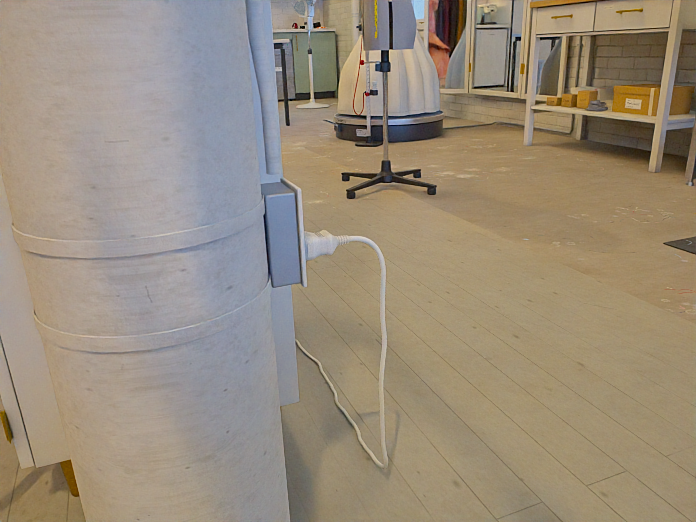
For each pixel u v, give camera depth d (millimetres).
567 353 1270
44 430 822
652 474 909
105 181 466
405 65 4090
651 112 3045
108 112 449
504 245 1962
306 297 1604
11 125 465
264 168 824
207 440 573
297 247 640
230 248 540
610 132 3784
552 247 1927
